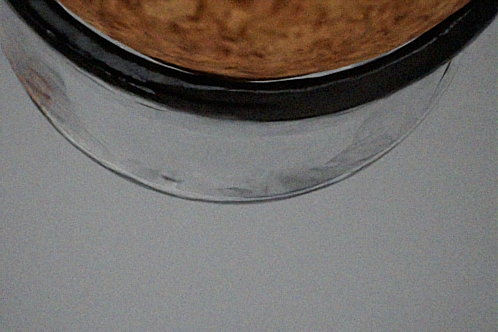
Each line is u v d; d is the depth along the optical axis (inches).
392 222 14.56
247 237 15.01
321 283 15.00
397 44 2.57
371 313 14.99
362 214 14.61
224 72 2.64
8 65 14.96
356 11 2.27
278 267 15.05
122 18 2.37
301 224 14.81
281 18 2.25
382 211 14.54
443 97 13.95
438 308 14.78
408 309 14.87
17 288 15.95
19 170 15.39
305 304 15.13
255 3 2.20
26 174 15.38
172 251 15.28
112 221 15.33
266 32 2.30
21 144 15.27
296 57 2.43
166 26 2.33
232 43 2.36
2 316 16.15
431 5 2.36
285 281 15.09
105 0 2.31
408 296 14.81
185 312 15.52
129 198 15.18
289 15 2.24
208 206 14.99
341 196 14.59
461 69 13.80
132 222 15.27
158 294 15.52
